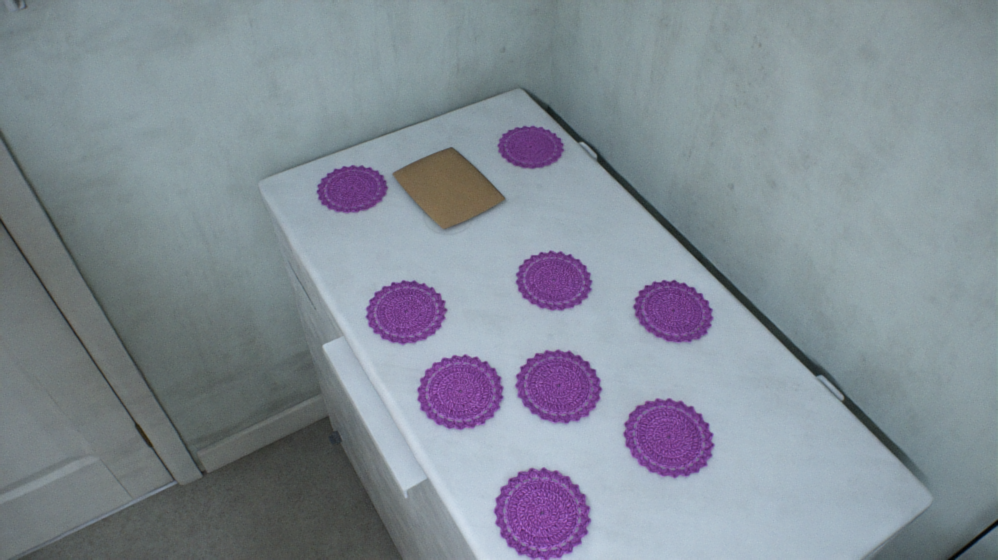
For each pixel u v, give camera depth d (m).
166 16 1.077
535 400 1.029
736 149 1.186
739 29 1.081
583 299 1.145
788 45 1.016
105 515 1.777
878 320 1.068
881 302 1.050
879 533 0.922
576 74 1.497
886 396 1.110
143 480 1.765
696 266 1.197
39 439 1.503
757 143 1.141
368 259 1.190
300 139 1.352
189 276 1.425
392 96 1.398
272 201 1.271
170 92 1.159
